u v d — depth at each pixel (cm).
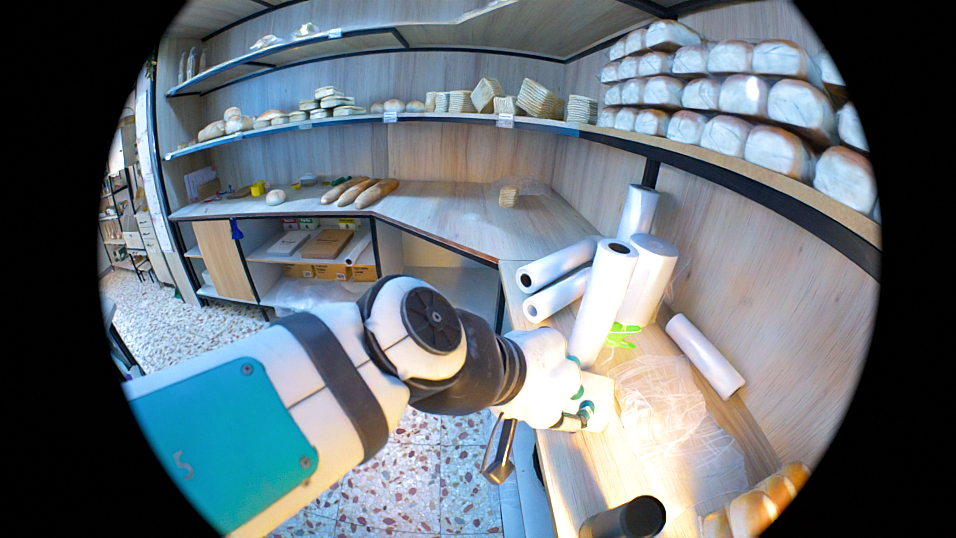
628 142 49.8
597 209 125.6
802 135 16.7
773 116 18.2
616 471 32.1
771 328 36.4
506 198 140.1
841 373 16.2
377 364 11.0
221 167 155.2
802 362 26.4
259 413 5.5
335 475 6.6
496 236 109.6
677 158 35.9
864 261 7.7
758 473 22.8
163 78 71.7
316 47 114.1
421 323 13.0
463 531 71.7
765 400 33.1
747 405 37.7
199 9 55.7
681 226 69.6
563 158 169.9
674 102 38.0
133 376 36.0
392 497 81.4
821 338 23.0
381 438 8.8
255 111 141.8
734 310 48.2
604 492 29.0
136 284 139.9
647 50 41.8
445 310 15.0
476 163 183.1
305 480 5.4
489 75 155.2
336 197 137.5
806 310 27.9
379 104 142.5
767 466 23.0
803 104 13.3
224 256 131.0
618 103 54.2
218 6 66.4
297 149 162.5
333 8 117.6
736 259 48.8
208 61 108.0
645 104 46.7
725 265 52.3
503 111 95.9
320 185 168.5
